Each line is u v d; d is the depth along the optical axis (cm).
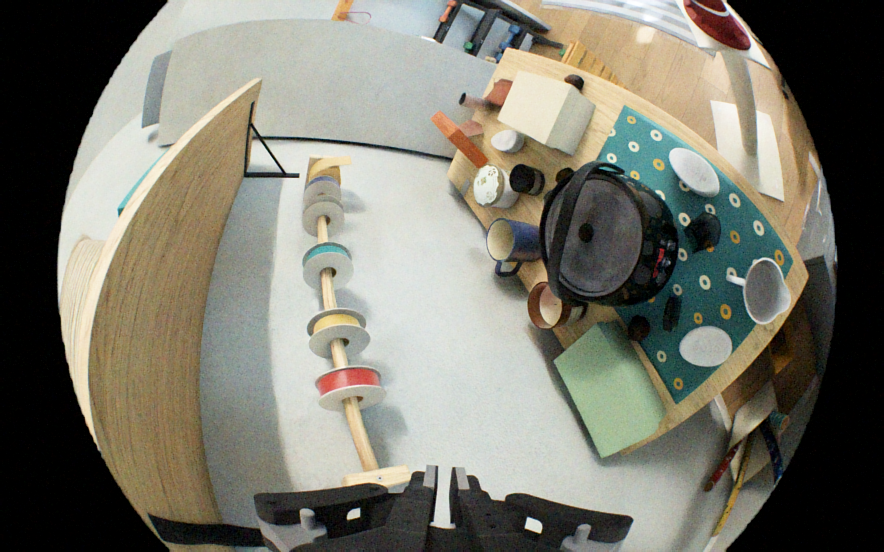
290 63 54.9
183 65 31.5
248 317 33.5
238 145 41.6
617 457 37.9
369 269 49.9
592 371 37.7
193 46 28.8
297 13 91.2
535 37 148.7
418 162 92.9
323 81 64.4
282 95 61.6
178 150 15.8
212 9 46.7
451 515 9.8
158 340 13.9
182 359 19.2
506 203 61.9
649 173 35.0
